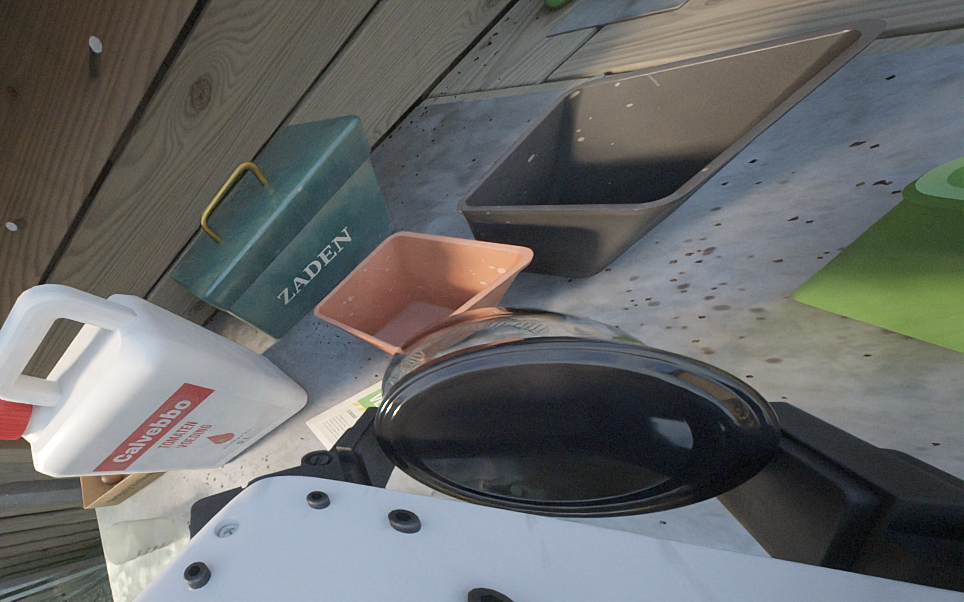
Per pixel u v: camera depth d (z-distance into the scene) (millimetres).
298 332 348
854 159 147
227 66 245
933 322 116
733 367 153
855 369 132
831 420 133
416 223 289
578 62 238
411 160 313
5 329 159
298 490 59
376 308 255
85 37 206
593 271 188
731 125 141
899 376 126
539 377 61
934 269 103
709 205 173
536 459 69
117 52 216
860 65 153
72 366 217
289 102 281
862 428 128
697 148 153
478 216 179
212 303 274
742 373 151
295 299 317
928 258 102
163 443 243
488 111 274
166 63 272
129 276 361
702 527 146
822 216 148
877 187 141
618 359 53
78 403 188
